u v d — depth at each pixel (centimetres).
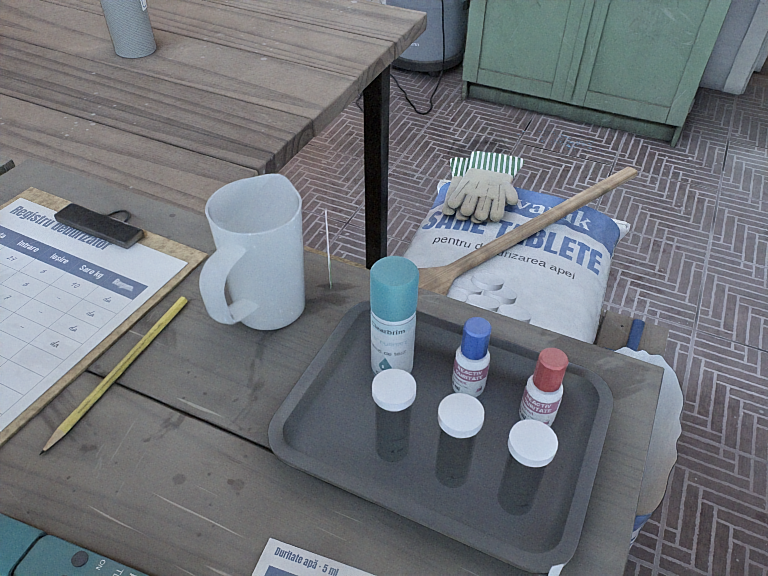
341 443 46.1
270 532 41.6
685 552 128.9
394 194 212.7
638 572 126.0
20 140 85.1
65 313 54.4
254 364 51.4
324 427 47.0
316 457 45.1
